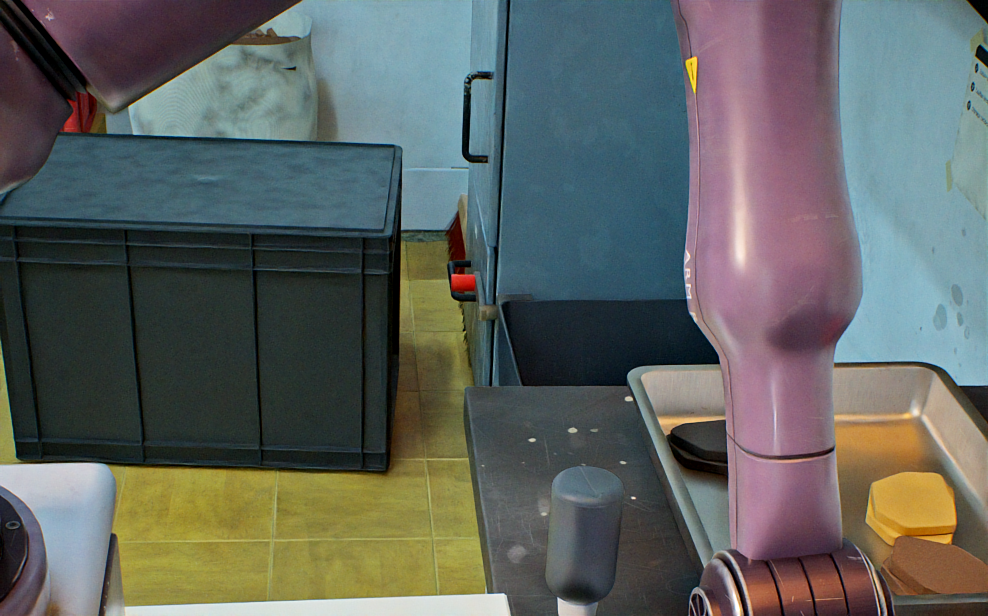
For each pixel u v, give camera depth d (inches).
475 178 96.97
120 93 17.29
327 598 91.25
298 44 117.55
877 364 41.51
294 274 95.99
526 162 86.99
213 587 91.73
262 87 117.30
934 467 39.90
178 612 32.15
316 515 98.66
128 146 105.35
